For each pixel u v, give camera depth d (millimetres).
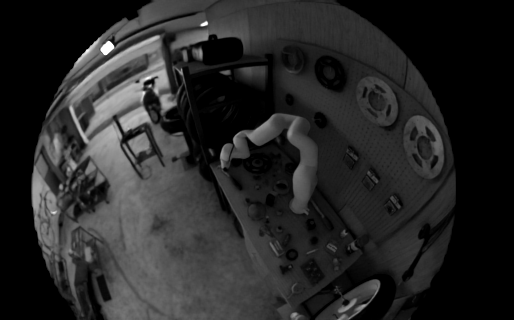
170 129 1842
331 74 558
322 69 572
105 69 2141
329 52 465
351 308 566
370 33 171
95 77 2082
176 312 1351
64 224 1940
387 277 498
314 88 723
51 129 1475
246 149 909
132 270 1618
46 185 1467
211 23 1152
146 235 1921
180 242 1871
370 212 711
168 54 3368
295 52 635
